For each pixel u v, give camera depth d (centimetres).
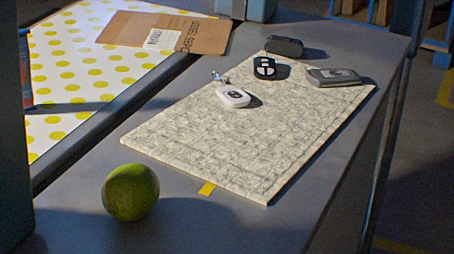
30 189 65.6
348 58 111.3
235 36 116.0
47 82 97.1
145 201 68.8
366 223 172.9
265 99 95.9
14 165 62.0
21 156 62.7
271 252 68.4
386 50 115.5
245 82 100.1
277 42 108.5
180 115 90.5
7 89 58.2
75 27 115.3
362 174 117.7
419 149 245.3
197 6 127.6
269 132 88.1
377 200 168.2
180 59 106.8
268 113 92.4
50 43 109.0
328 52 112.8
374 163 132.2
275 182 78.5
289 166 81.5
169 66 104.2
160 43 110.2
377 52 114.4
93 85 97.1
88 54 106.1
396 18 136.4
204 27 117.3
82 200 73.8
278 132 88.2
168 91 97.1
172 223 71.5
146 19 119.0
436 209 213.5
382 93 101.0
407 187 223.5
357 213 126.9
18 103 60.2
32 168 78.4
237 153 83.3
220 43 111.9
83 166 79.5
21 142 62.2
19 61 58.8
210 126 88.5
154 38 111.9
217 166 80.5
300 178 80.2
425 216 209.9
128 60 105.0
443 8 386.0
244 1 120.2
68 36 111.8
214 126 88.6
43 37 111.0
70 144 83.4
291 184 79.0
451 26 301.9
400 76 151.5
